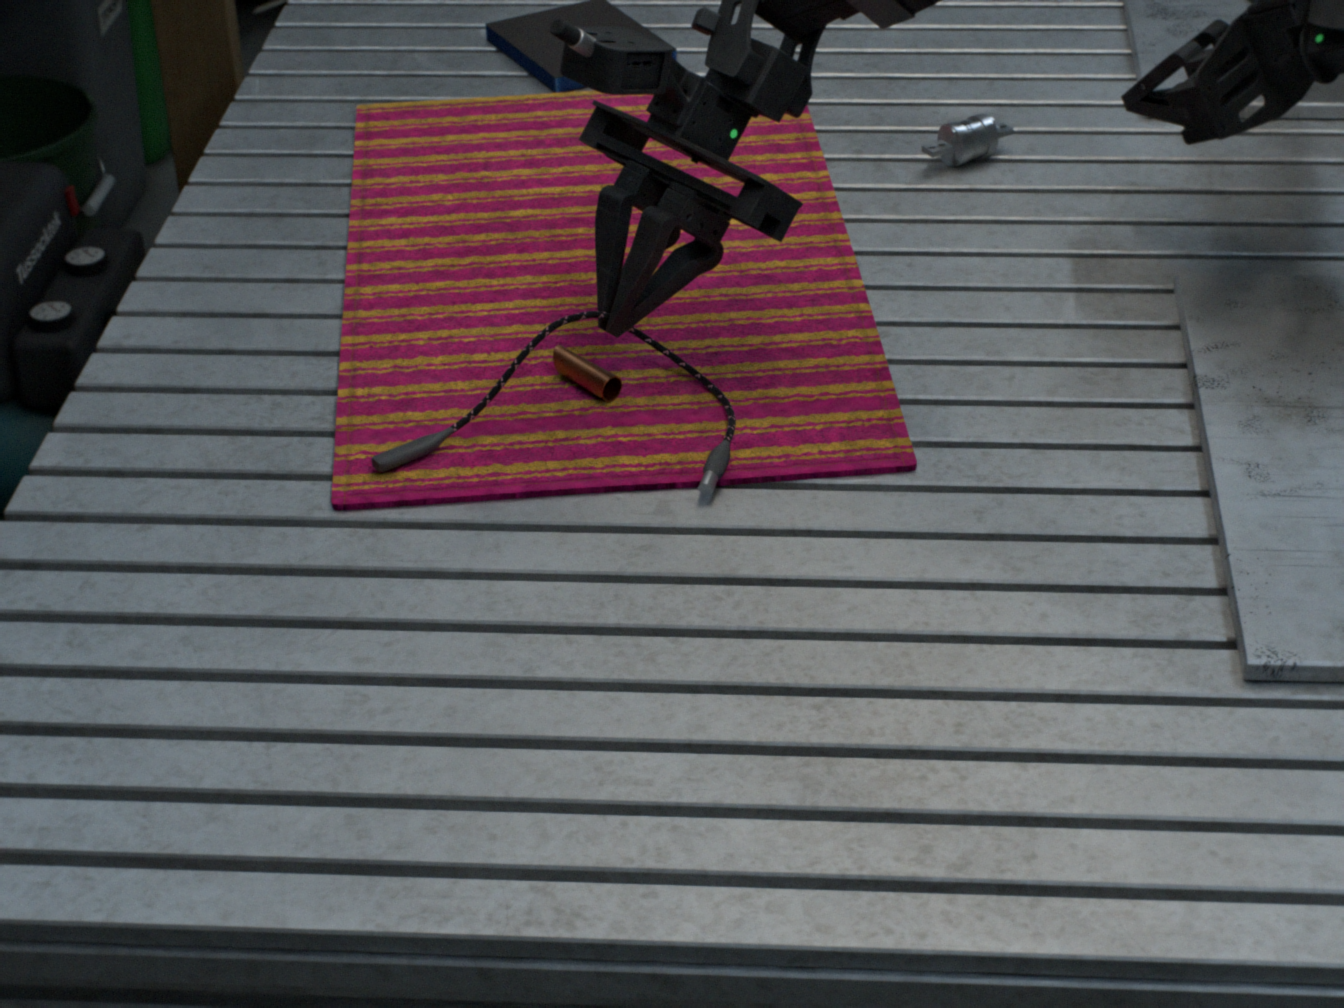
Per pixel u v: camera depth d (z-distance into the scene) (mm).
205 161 1749
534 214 1656
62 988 1139
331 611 1290
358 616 1286
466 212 1661
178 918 1099
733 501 1366
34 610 1299
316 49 1916
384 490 1378
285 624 1290
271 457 1418
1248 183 1674
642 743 1196
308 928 1091
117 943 1104
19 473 2785
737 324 1523
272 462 1414
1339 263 1576
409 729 1206
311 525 1367
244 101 1843
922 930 1079
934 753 1185
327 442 1430
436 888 1110
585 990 1090
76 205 2938
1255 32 1505
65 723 1218
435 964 1089
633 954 1082
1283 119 1757
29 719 1221
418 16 1961
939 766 1171
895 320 1533
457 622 1281
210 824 1151
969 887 1107
